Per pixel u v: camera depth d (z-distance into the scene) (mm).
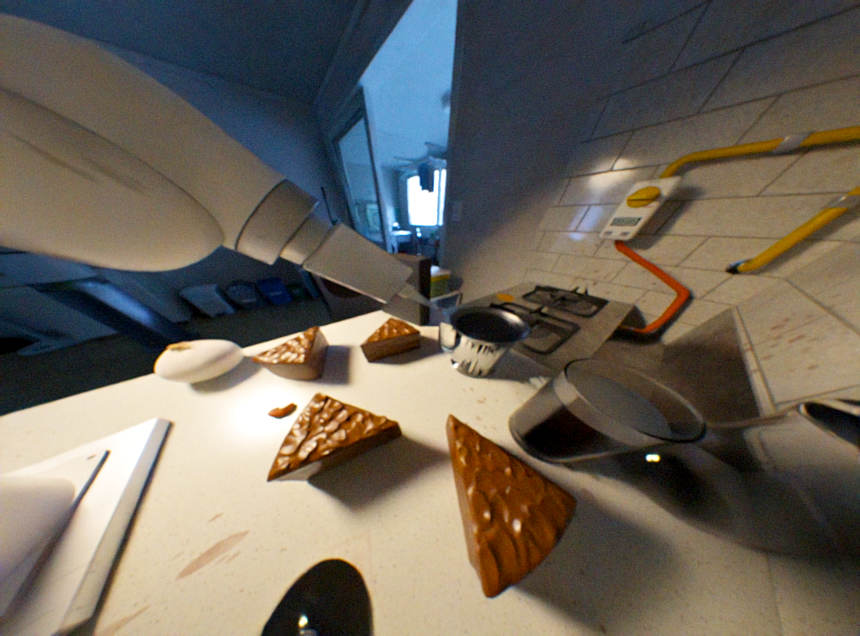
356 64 1035
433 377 278
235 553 131
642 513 149
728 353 330
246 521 145
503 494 120
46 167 52
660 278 508
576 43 463
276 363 235
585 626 107
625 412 121
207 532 140
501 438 200
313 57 1133
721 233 427
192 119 82
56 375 1181
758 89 335
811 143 307
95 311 1112
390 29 794
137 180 65
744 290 438
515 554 99
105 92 64
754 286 426
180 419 219
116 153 62
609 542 135
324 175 1928
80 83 61
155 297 1528
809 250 364
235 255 1906
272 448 191
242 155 94
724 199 406
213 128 88
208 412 227
